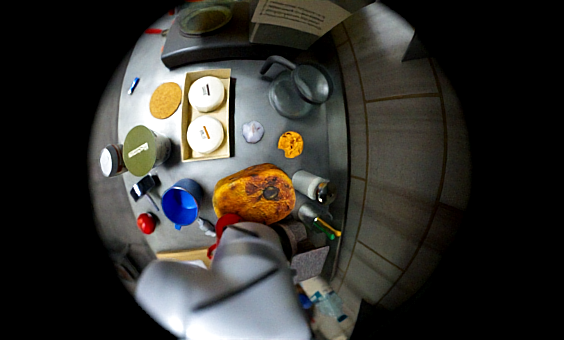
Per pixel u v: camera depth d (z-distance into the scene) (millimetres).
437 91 96
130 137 138
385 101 222
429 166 155
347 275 402
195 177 295
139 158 154
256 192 260
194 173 293
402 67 146
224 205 243
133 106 183
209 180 310
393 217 245
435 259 109
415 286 131
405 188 215
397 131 215
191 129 236
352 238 386
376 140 274
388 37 131
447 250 85
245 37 206
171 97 228
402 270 190
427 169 160
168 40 132
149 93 199
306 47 239
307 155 398
